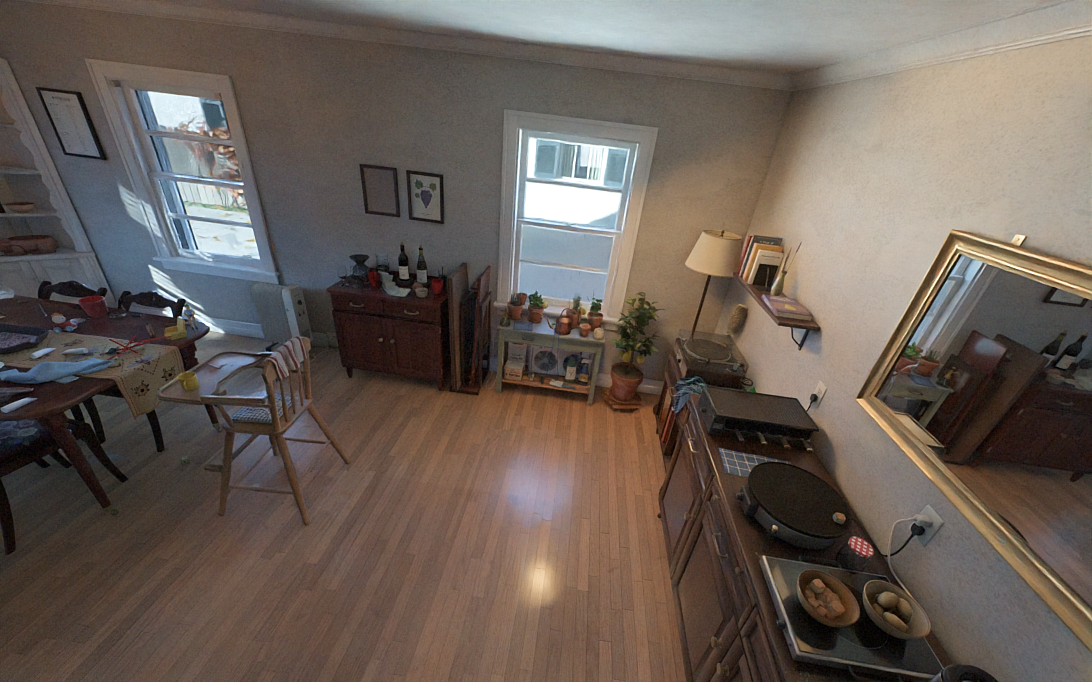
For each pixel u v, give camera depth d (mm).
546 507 2511
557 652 1831
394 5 1963
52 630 1704
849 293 1787
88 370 1969
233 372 2096
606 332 3512
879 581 1167
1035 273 1042
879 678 1049
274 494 2387
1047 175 1071
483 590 2034
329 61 2747
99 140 3142
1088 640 844
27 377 1860
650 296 3321
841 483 1673
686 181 2891
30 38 2852
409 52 2680
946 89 1427
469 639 1839
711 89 2621
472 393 3424
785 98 2607
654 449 3078
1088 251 962
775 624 1140
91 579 1889
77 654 1643
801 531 1309
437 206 3123
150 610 1805
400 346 3216
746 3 1343
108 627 1734
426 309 3046
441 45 2631
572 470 2803
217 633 1757
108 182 3294
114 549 2017
